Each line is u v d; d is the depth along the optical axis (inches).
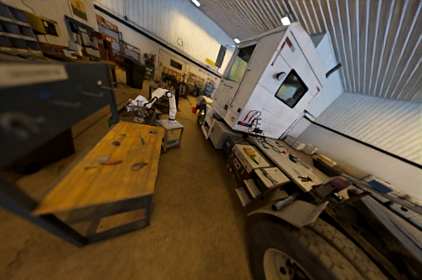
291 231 33.41
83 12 111.64
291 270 36.56
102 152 30.33
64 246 32.14
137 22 219.69
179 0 221.99
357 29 132.85
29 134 16.01
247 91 68.06
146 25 226.87
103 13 197.74
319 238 31.81
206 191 68.67
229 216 61.14
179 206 54.63
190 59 295.60
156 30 237.00
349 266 26.48
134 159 32.68
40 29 71.49
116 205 31.58
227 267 43.12
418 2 92.01
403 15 103.30
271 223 39.06
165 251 39.77
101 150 30.71
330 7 124.98
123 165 29.70
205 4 219.78
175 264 38.17
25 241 30.28
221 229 53.80
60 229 22.91
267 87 65.34
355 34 140.42
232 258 46.12
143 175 29.67
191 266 39.35
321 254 27.21
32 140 16.47
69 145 51.19
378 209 42.86
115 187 24.60
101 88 31.33
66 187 21.19
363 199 41.83
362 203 39.49
